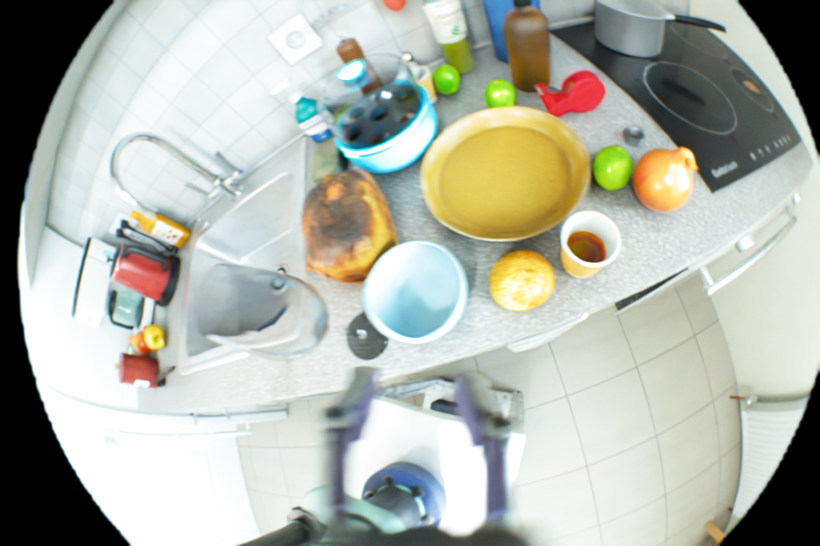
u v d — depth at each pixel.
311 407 1.348
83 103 0.211
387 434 0.496
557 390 0.995
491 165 0.383
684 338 0.850
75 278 0.472
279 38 0.385
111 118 0.317
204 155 0.557
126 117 0.347
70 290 0.437
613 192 0.312
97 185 0.424
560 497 0.819
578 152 0.328
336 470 0.057
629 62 0.362
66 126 0.199
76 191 0.374
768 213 0.208
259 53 0.402
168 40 0.272
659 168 0.228
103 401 0.449
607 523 0.683
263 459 1.331
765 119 0.209
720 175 0.248
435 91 0.499
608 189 0.316
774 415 0.288
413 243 0.319
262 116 0.535
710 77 0.285
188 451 1.067
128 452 0.668
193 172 0.584
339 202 0.336
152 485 0.690
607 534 0.655
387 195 0.440
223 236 0.699
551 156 0.354
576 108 0.357
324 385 0.362
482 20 0.456
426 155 0.401
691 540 0.377
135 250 0.493
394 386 0.723
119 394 0.537
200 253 0.672
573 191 0.322
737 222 0.226
